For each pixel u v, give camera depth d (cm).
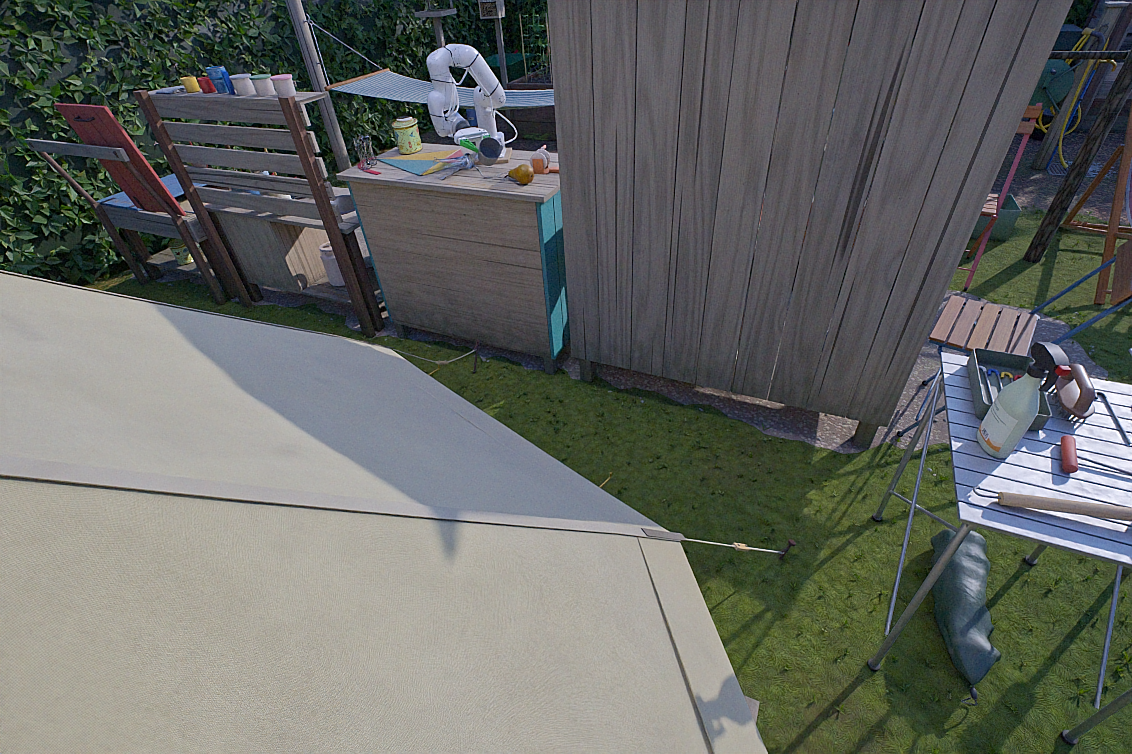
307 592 64.4
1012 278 305.5
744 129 161.3
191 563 58.2
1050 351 103.1
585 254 211.5
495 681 72.8
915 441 163.2
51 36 333.7
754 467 210.2
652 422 233.4
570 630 87.6
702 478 207.6
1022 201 384.9
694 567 178.6
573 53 169.1
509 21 759.5
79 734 44.6
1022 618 158.9
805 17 139.7
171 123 269.5
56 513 53.0
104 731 45.7
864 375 191.9
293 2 426.2
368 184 240.6
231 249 318.8
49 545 51.2
